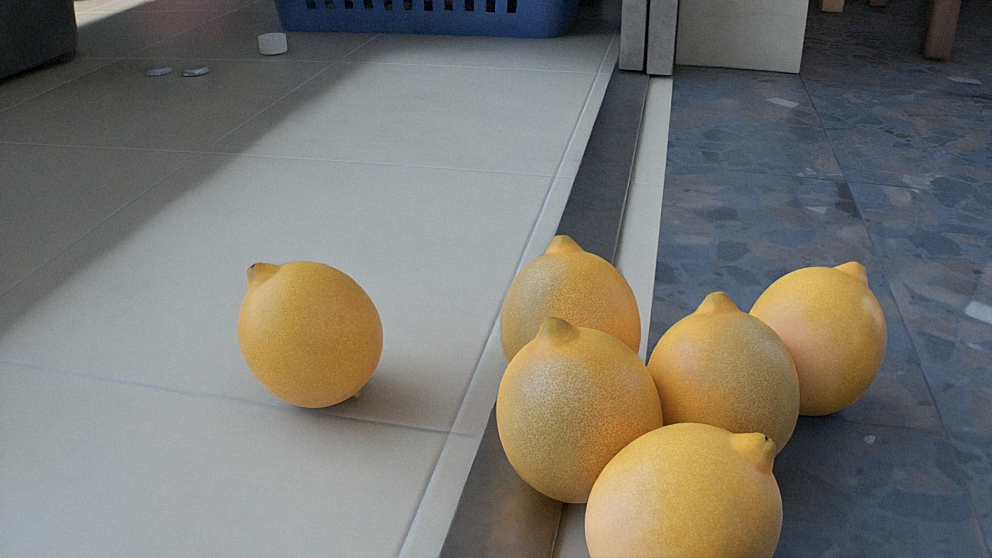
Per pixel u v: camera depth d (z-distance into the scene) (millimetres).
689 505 238
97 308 449
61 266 494
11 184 619
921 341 413
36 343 417
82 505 313
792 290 340
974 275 475
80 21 1226
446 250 507
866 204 567
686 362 303
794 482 324
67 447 344
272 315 334
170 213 562
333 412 368
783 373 300
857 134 702
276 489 324
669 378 307
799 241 516
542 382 284
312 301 336
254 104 787
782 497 317
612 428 279
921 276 474
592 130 693
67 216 561
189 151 673
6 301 456
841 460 335
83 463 335
